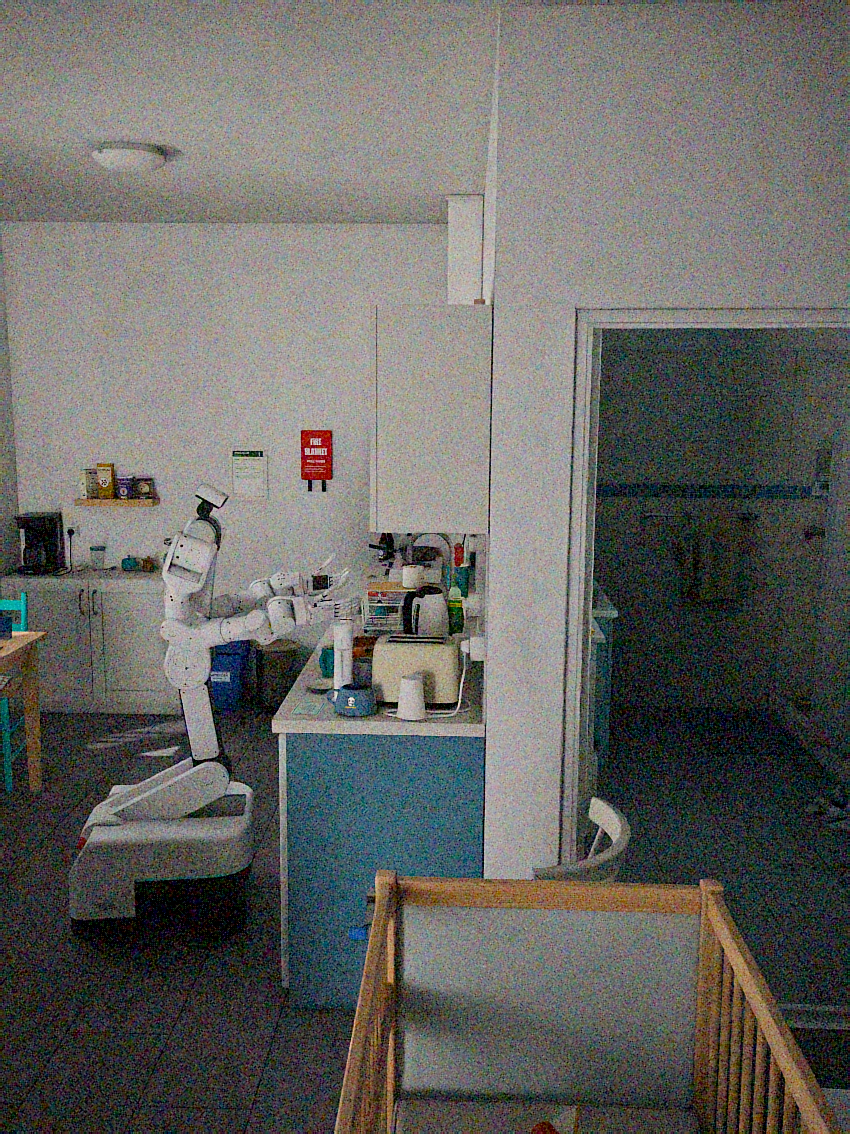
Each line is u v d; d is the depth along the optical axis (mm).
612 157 2669
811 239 2680
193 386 5998
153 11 2682
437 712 3027
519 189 2691
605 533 6020
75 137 3976
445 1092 2025
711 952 1939
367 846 3008
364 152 4151
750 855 4166
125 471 6097
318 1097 2712
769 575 6017
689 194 2675
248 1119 2633
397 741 2952
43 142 4063
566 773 2969
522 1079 2013
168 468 6082
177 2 2620
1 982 3240
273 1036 2968
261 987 3209
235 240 5853
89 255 5904
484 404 2785
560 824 2995
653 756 5308
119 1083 2767
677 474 5946
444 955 1978
